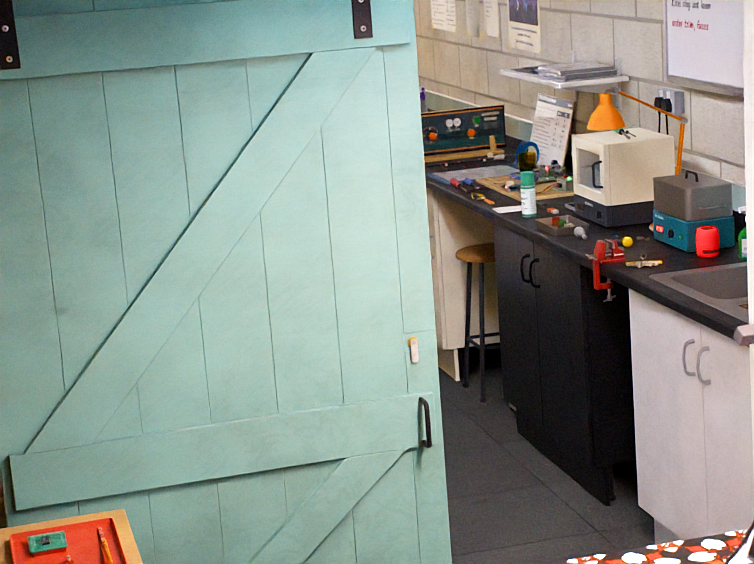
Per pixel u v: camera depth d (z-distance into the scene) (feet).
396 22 11.596
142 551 11.952
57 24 11.016
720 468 15.345
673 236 17.738
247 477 12.045
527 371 20.353
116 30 11.119
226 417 11.913
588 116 22.535
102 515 11.180
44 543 10.591
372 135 11.775
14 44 10.959
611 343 18.426
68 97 11.184
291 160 11.599
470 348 25.794
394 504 12.385
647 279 16.528
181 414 11.823
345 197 11.814
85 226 11.383
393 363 12.160
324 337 11.983
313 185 11.736
